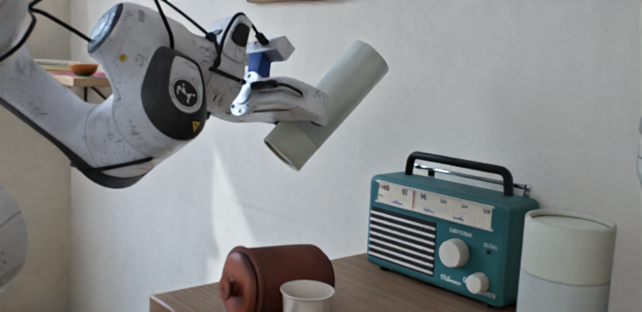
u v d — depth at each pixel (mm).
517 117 1002
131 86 765
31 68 785
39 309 2398
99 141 798
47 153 2346
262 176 1508
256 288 793
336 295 952
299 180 1407
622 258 892
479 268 927
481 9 1042
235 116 1002
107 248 2185
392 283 1014
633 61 869
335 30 1300
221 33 900
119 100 777
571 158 940
